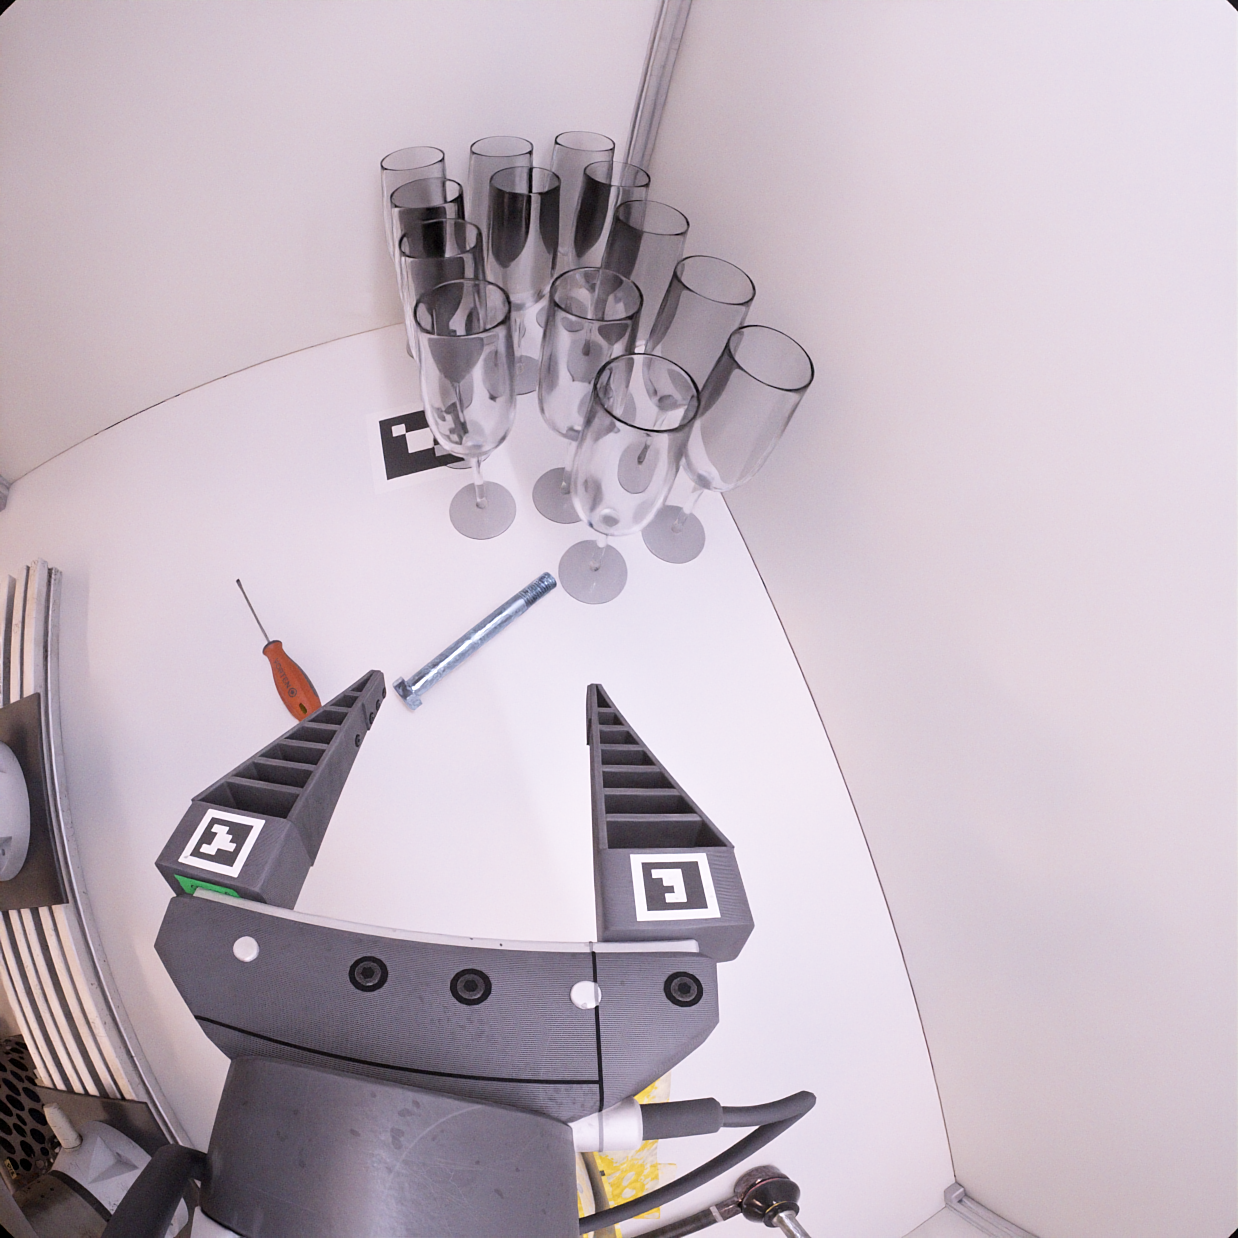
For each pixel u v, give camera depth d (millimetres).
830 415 314
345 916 315
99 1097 160
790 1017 339
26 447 329
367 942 83
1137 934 154
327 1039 63
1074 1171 142
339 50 197
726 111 267
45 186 138
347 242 373
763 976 349
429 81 255
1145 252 98
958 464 233
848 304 262
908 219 196
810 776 409
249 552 387
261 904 89
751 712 418
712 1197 269
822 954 361
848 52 160
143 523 374
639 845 131
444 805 356
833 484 334
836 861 388
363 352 473
